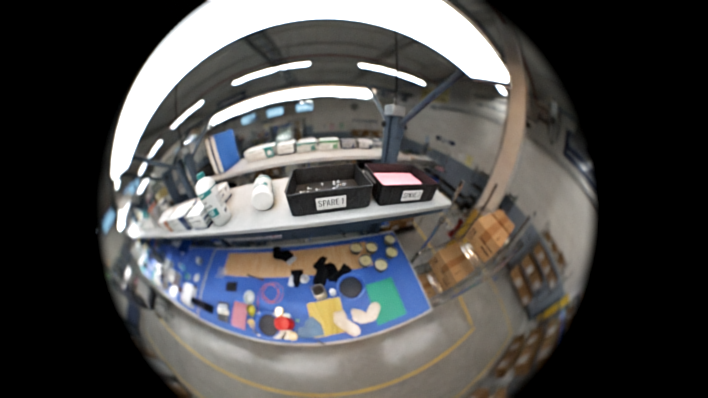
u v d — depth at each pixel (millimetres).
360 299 682
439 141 3268
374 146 944
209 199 271
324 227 439
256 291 645
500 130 1107
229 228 341
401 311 598
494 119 1125
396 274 808
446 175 3344
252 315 491
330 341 473
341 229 1083
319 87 681
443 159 3321
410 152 4237
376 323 559
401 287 730
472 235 463
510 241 458
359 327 544
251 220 379
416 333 973
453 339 736
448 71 1552
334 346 927
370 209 441
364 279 789
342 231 1103
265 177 465
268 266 810
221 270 687
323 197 377
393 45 1148
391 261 892
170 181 340
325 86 684
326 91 712
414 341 893
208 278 586
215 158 543
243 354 546
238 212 408
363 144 879
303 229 426
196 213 275
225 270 692
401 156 810
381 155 760
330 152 797
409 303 637
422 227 2393
